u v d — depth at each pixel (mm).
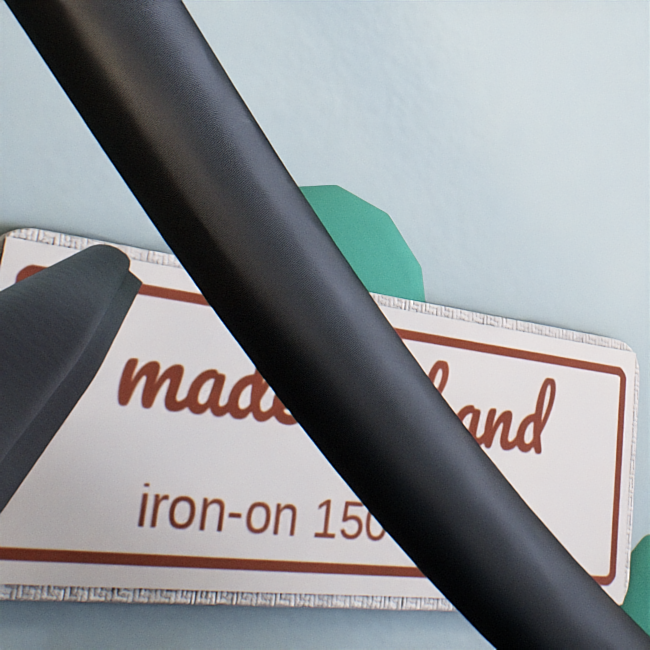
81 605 88
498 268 115
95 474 89
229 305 63
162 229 62
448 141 114
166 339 93
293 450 98
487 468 70
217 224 61
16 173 91
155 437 92
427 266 111
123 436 90
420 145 112
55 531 87
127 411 91
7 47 92
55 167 92
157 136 60
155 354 93
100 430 89
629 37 130
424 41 114
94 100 59
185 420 93
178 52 60
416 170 111
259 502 96
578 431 116
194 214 61
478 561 69
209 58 61
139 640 90
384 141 110
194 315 95
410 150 111
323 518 99
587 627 73
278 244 62
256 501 96
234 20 103
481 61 118
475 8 119
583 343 118
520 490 111
